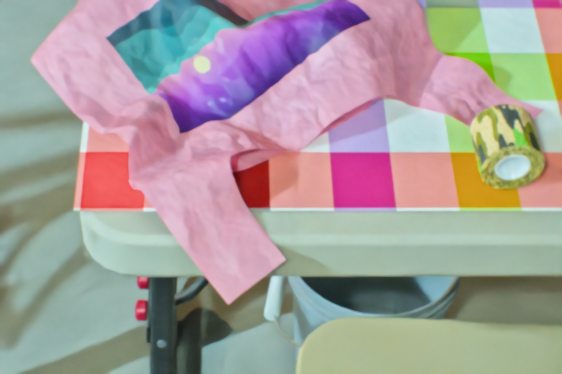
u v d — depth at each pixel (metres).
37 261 1.993
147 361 1.871
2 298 1.942
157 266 1.073
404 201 1.087
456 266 1.083
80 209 1.071
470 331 1.356
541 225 1.074
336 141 1.134
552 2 1.275
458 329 1.357
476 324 1.362
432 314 1.665
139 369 1.861
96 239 1.069
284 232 1.061
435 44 1.227
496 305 1.957
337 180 1.101
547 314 1.948
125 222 1.064
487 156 1.070
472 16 1.257
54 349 1.881
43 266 1.987
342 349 1.339
